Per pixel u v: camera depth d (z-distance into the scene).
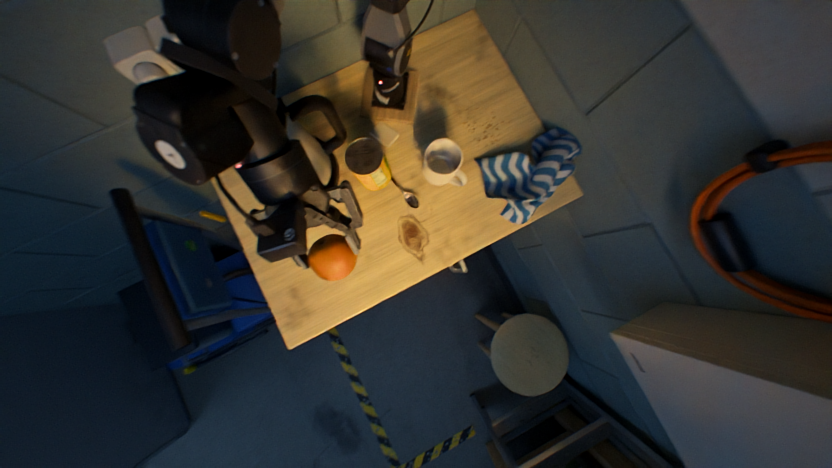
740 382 0.344
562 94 0.554
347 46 0.599
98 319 1.201
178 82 0.199
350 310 0.580
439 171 0.608
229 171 0.610
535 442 1.398
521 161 0.605
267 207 0.318
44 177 0.541
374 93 0.619
